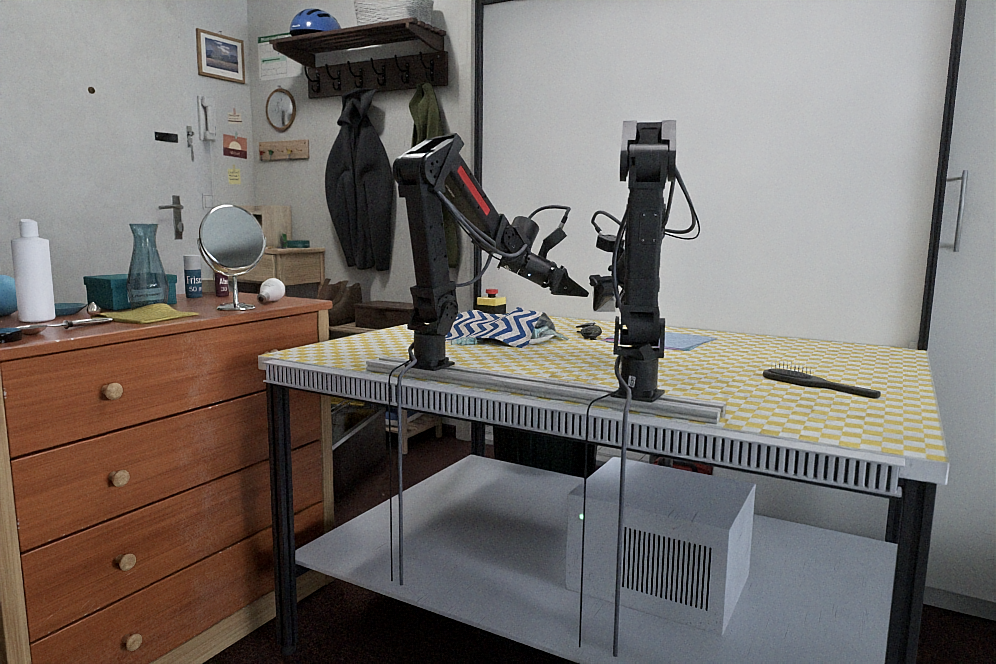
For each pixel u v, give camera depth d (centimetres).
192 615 156.5
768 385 130.8
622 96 197.9
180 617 153.8
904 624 96.9
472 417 123.0
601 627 137.0
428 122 299.5
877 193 169.7
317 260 345.8
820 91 172.9
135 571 143.2
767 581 155.1
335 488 247.4
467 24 292.0
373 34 298.0
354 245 331.0
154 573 147.1
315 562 161.3
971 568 177.9
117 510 138.6
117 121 297.8
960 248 169.9
